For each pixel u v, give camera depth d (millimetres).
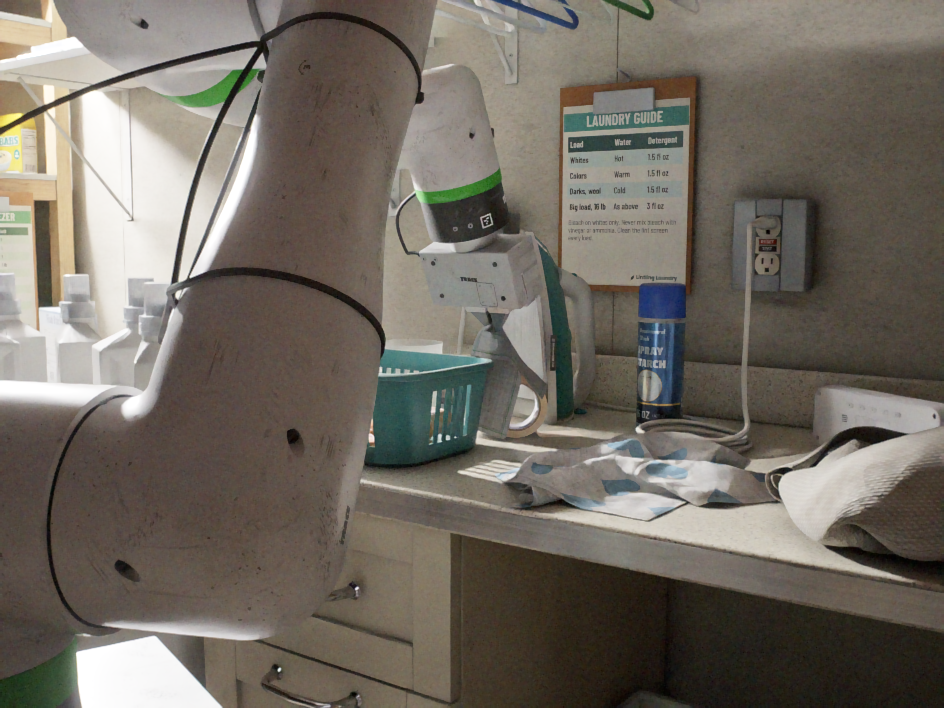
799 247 1328
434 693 1075
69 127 2301
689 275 1463
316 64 612
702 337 1475
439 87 1098
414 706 1093
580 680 1310
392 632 1112
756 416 1405
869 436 973
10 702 538
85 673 760
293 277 530
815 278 1373
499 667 1139
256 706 1255
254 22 693
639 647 1461
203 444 483
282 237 546
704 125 1442
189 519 471
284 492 484
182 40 710
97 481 483
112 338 1643
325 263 546
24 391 531
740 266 1376
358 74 615
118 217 2228
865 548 806
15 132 2233
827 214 1356
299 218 555
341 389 525
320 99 601
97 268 2290
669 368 1345
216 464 478
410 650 1089
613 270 1531
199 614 482
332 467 509
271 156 585
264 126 605
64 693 575
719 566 842
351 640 1138
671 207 1468
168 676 757
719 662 1509
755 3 1382
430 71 1119
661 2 1460
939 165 1269
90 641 1424
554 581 1232
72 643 589
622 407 1496
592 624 1327
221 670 1275
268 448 487
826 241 1360
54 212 2261
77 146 2291
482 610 1100
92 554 480
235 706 1266
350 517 526
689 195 1451
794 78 1362
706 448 1087
